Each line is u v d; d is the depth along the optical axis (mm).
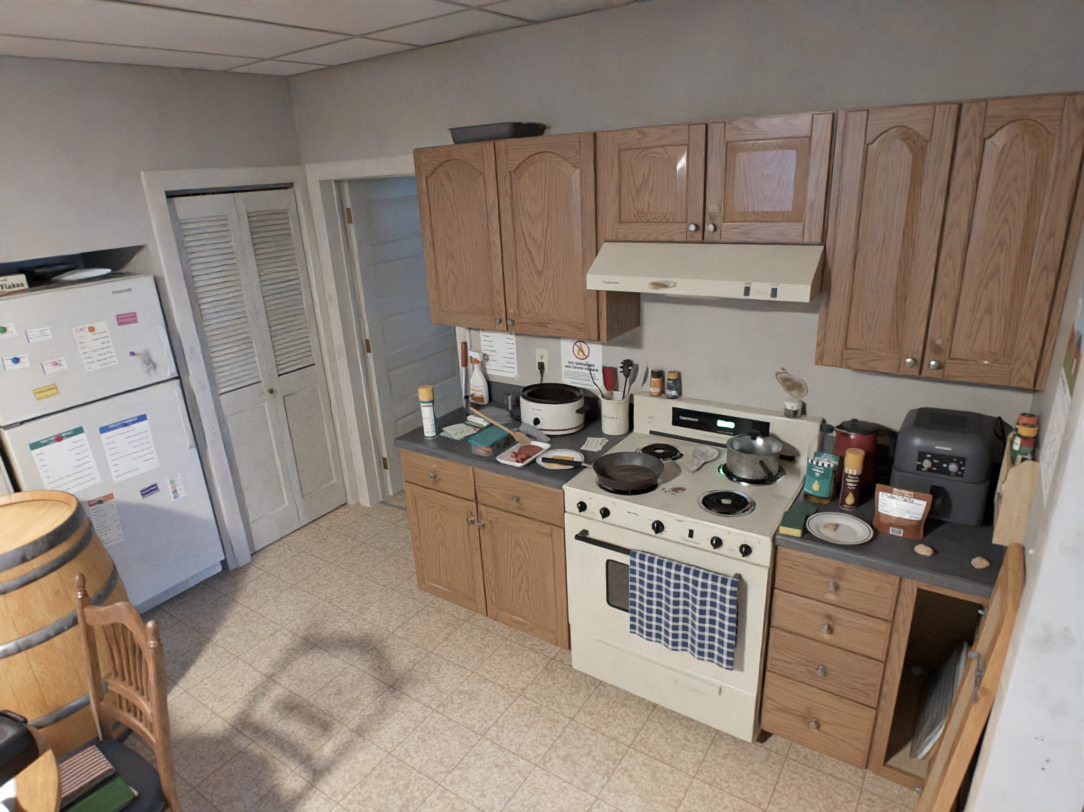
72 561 2285
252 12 2151
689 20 2262
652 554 2228
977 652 1523
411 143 3138
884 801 2125
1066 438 1165
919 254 1826
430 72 2945
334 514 4215
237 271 3456
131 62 2797
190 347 3255
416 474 2940
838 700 2089
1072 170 1580
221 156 3247
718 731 2438
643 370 2815
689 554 2190
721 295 2063
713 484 2350
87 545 2374
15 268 3245
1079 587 1186
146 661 1767
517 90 2727
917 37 1918
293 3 2077
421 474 2920
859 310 1964
